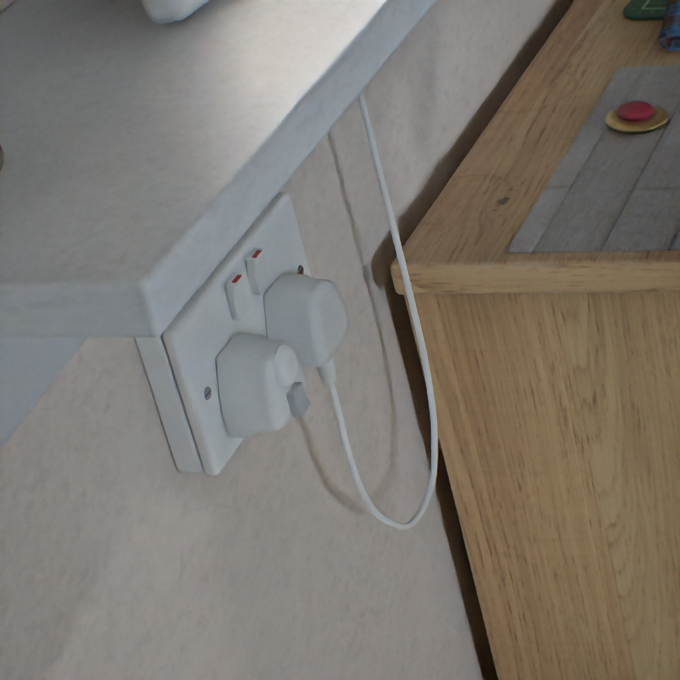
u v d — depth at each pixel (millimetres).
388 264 1249
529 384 1220
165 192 661
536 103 1352
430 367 1243
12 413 777
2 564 878
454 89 1345
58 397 917
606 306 1167
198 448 998
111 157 699
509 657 1351
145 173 679
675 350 1165
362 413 1215
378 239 1235
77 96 760
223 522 1058
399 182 1263
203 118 710
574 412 1218
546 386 1216
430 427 1310
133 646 977
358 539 1210
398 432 1263
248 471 1083
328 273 1171
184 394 981
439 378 1245
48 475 910
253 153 673
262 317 1044
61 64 795
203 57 764
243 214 662
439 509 1324
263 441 1099
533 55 1483
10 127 748
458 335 1221
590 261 1143
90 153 707
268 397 994
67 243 645
